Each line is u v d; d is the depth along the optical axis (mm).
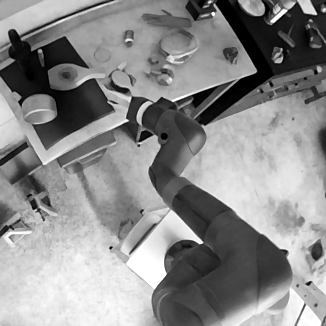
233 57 737
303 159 1747
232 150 1678
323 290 2110
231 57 743
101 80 755
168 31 715
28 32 629
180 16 697
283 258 368
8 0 434
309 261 2004
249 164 1719
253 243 395
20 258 1719
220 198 1768
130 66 749
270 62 774
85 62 728
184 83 785
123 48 725
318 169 1784
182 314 397
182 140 561
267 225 1866
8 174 1555
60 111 771
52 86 722
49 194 1630
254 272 370
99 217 1711
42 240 1706
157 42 727
